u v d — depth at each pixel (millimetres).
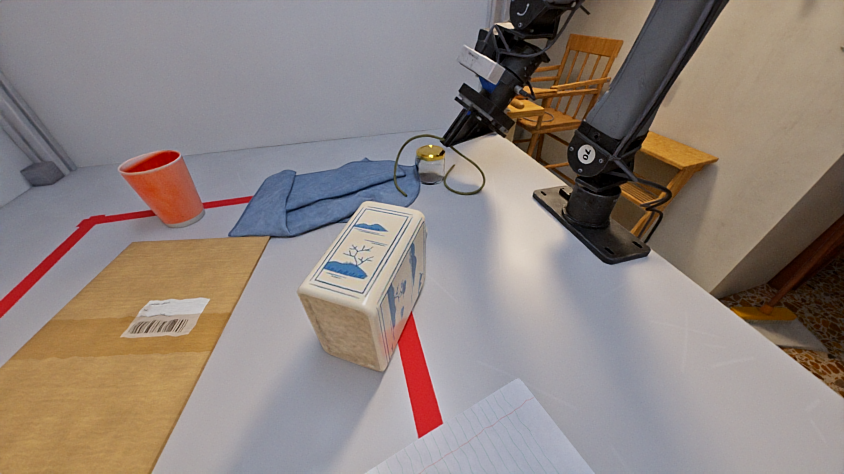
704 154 1153
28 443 230
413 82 711
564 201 489
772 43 937
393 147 704
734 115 1067
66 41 518
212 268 385
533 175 584
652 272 374
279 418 248
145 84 586
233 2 544
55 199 539
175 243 427
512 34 485
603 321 319
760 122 1002
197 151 688
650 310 329
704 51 1117
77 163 641
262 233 434
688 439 231
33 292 361
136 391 262
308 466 222
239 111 658
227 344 303
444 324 319
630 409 250
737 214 1112
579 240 425
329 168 620
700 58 1133
